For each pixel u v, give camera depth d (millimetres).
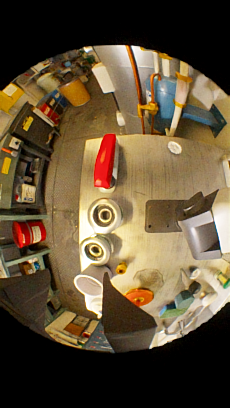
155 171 244
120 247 249
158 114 267
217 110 145
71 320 878
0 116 540
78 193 1294
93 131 1332
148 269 227
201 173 213
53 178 1415
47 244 1369
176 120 209
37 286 58
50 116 1242
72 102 1376
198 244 94
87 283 222
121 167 264
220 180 194
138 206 248
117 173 265
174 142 220
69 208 1308
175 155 234
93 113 1379
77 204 1285
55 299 1150
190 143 223
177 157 232
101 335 477
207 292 136
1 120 608
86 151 291
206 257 83
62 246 1300
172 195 231
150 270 225
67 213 1310
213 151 201
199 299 154
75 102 1379
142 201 246
